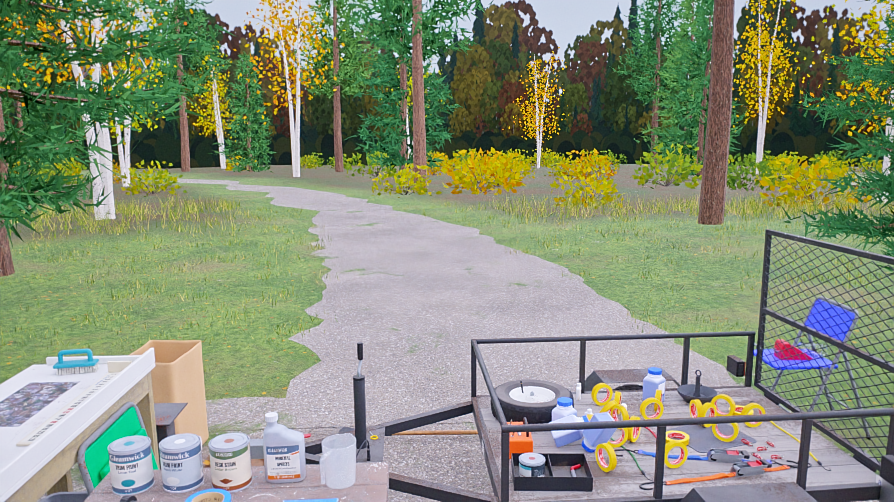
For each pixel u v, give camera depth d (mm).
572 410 2950
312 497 1728
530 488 2500
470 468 3572
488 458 2772
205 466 3595
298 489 1769
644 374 3651
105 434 2125
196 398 3775
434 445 3853
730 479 2568
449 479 3455
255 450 2834
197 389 3789
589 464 2709
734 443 2873
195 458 1763
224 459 1734
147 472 1760
